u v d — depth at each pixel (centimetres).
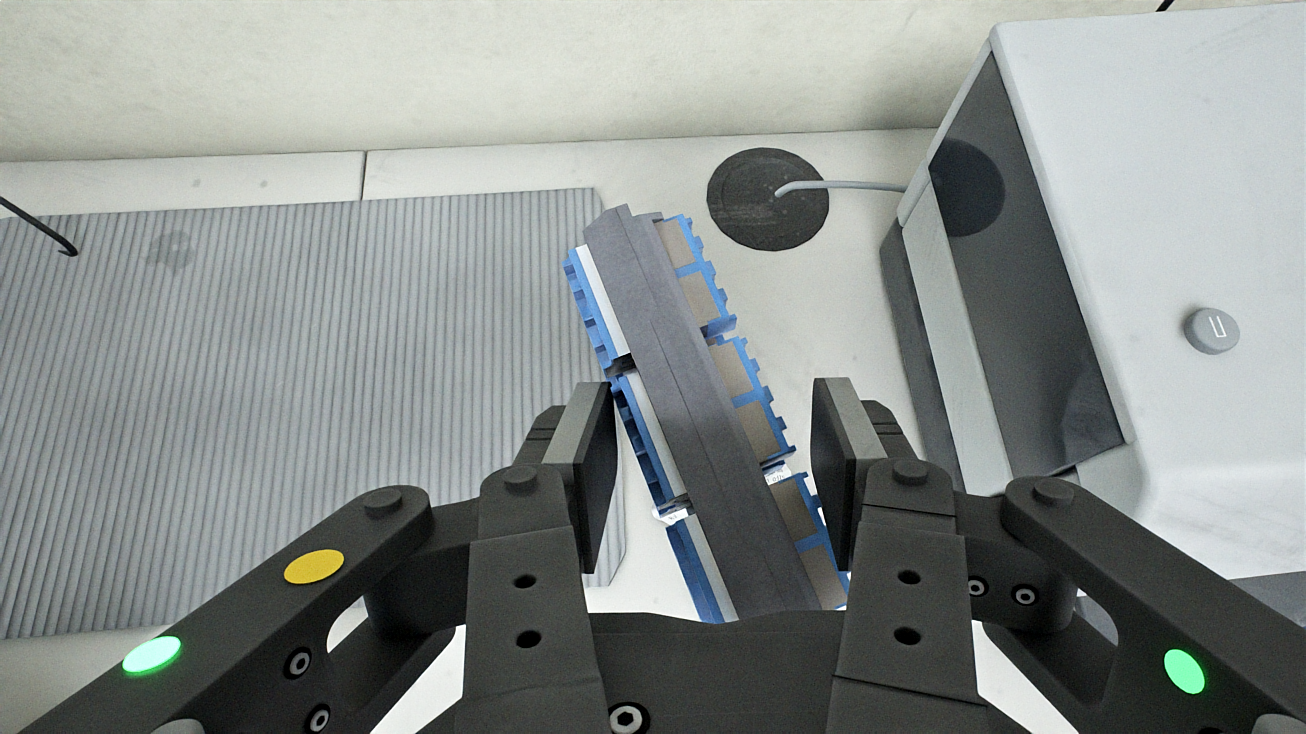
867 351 35.3
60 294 34.6
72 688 28.8
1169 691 7.5
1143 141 21.6
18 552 30.2
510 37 33.6
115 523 30.8
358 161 38.3
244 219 36.4
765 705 6.6
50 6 30.5
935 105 40.3
